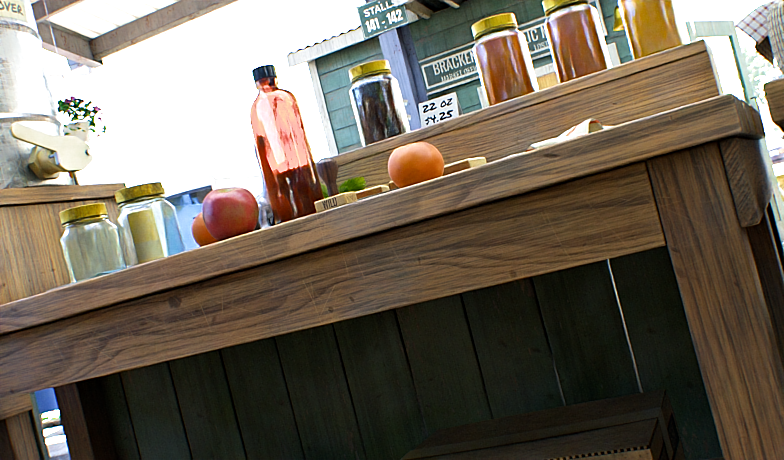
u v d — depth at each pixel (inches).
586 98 51.16
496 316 63.90
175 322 44.84
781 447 33.96
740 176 33.81
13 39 63.94
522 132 52.80
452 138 54.56
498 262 37.87
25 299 46.91
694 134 33.05
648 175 35.22
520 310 63.16
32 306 46.73
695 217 34.53
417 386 66.80
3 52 62.95
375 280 40.23
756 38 43.29
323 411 70.16
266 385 72.10
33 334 48.70
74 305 45.59
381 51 268.95
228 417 73.80
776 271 53.68
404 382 67.17
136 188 45.56
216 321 43.84
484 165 36.38
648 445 40.66
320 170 42.52
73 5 396.20
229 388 73.72
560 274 61.79
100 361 46.97
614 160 34.28
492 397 64.51
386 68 58.26
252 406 72.80
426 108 57.70
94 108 309.13
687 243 34.72
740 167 33.78
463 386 65.34
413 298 39.56
